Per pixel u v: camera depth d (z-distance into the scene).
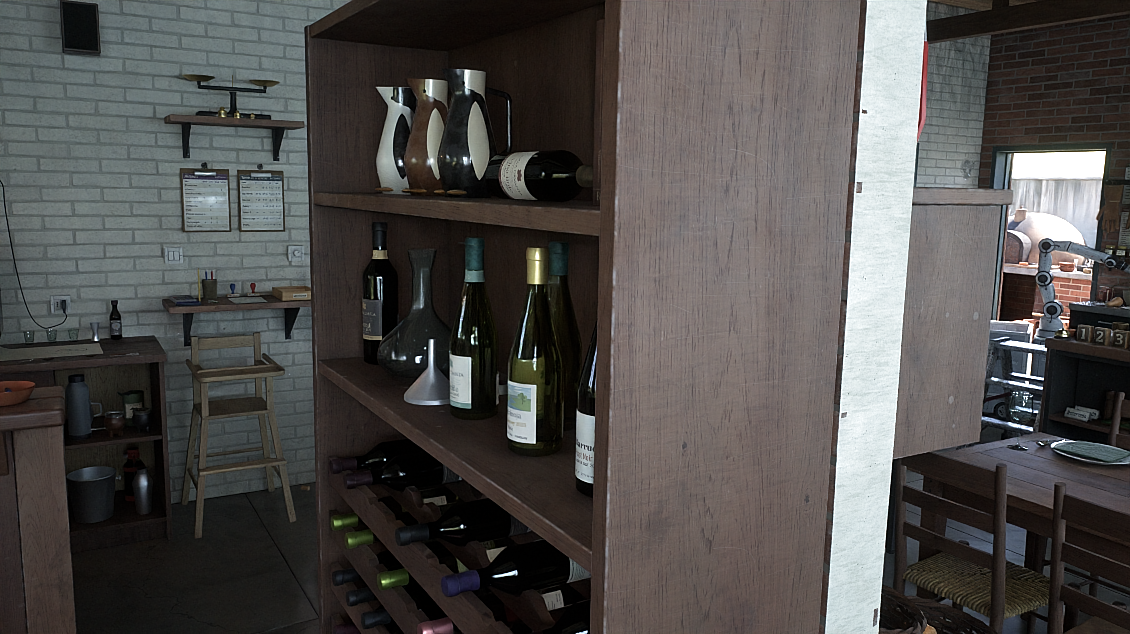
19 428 2.245
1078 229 11.006
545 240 1.605
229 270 4.537
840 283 1.010
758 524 0.996
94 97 4.123
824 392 1.022
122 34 4.149
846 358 1.030
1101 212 6.621
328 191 1.851
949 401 1.209
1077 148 6.807
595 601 0.915
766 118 0.919
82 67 4.082
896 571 2.867
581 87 1.465
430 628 1.404
